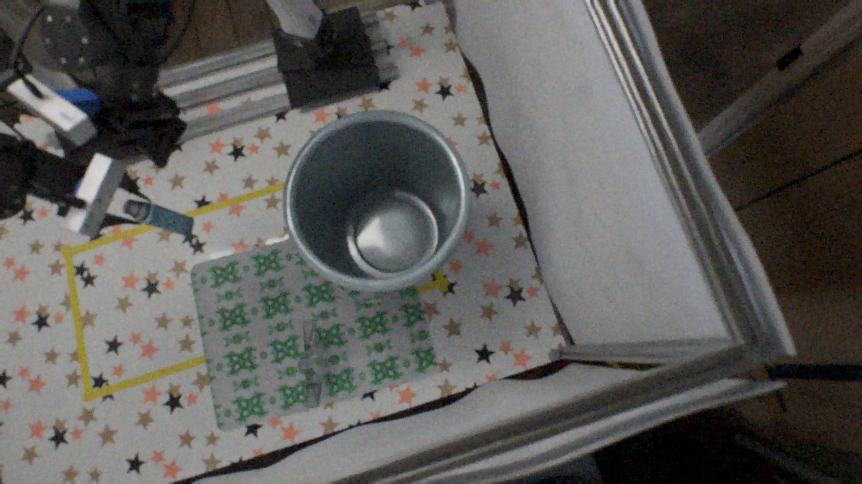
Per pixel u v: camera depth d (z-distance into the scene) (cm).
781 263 124.9
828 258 110.9
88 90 54.9
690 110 201.4
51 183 58.9
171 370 99.7
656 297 58.4
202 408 98.2
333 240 97.5
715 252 39.9
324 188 90.2
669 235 50.6
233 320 101.3
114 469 95.9
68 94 52.6
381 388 98.2
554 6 62.2
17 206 52.6
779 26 209.0
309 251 76.5
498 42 88.6
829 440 125.1
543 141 81.8
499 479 36.2
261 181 107.8
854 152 98.0
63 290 103.4
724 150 133.2
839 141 100.5
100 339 101.2
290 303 101.9
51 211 107.0
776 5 211.1
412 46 114.1
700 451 156.3
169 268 104.1
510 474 37.0
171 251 104.8
